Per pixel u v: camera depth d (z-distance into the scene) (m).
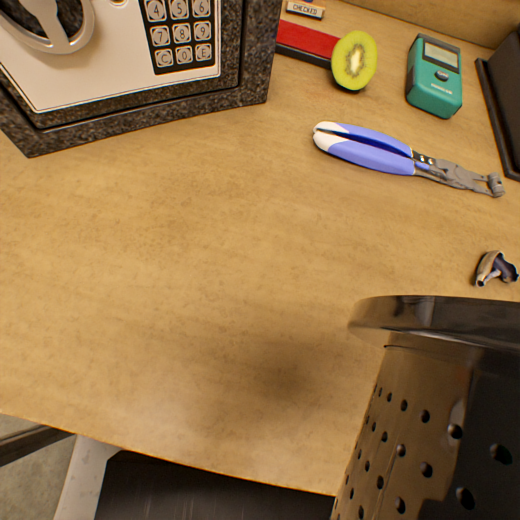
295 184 0.240
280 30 0.319
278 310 0.195
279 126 0.266
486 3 0.372
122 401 0.159
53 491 0.784
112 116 0.218
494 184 0.269
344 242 0.224
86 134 0.221
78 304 0.178
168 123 0.250
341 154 0.248
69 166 0.218
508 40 0.343
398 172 0.256
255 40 0.210
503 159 0.295
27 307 0.172
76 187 0.212
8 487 0.776
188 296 0.191
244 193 0.229
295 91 0.292
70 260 0.188
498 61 0.351
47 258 0.186
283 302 0.198
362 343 0.194
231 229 0.215
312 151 0.258
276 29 0.208
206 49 0.197
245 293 0.197
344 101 0.297
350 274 0.213
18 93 0.174
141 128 0.242
